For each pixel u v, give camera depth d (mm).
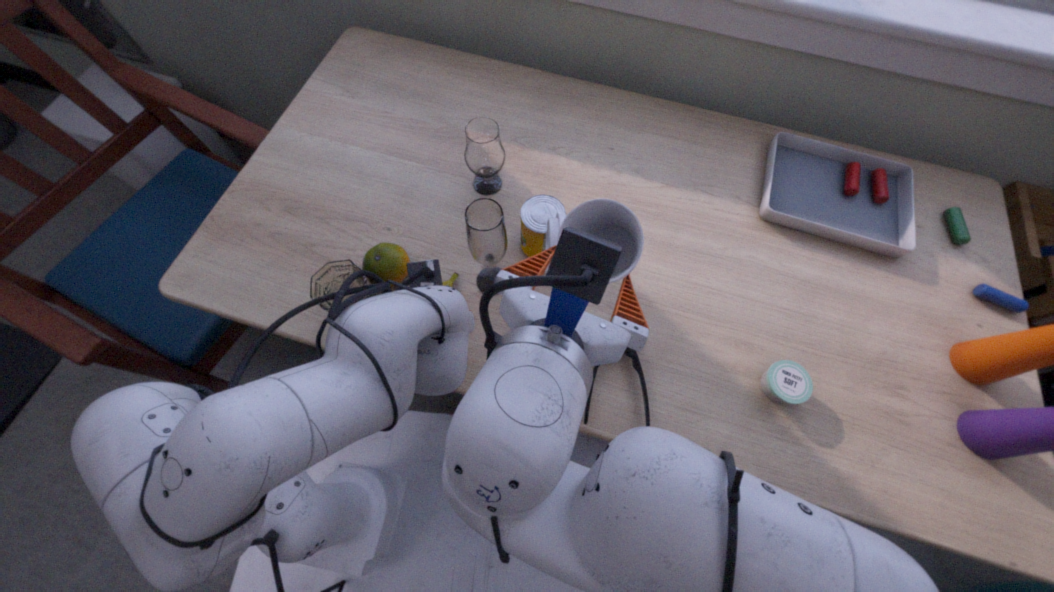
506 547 276
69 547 1206
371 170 860
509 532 273
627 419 674
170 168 1188
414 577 685
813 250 810
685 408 683
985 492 643
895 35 743
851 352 728
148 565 288
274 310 733
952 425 683
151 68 1550
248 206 818
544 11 927
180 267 762
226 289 747
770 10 782
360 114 921
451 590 679
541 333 299
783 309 758
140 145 1344
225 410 278
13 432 1325
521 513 269
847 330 745
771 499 241
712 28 839
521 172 868
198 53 1397
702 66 930
